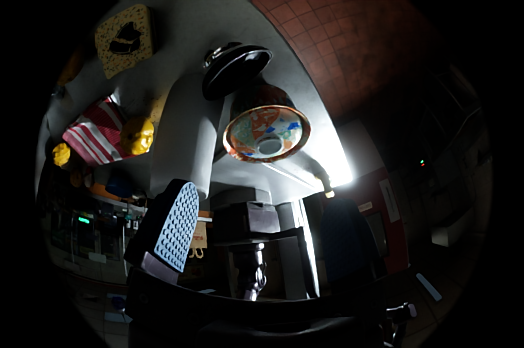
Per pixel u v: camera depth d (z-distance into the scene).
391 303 1.007
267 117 0.147
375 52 0.758
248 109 0.142
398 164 3.697
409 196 3.221
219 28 0.096
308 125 0.167
